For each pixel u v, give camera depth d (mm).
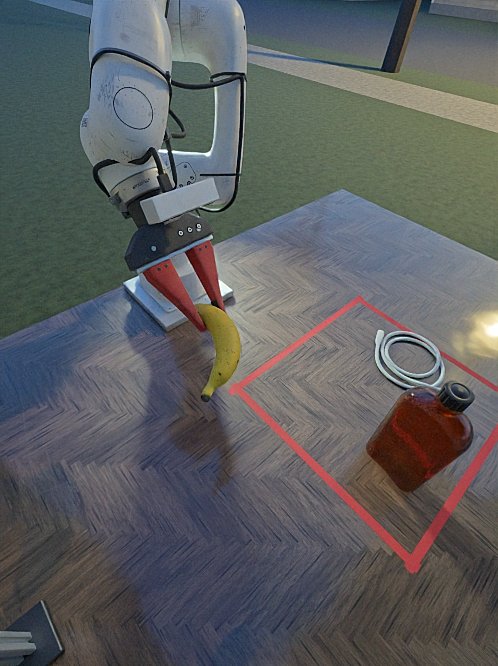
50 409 566
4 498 473
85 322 700
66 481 492
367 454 541
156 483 496
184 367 637
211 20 456
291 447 542
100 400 582
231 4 457
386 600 418
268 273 839
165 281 419
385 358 667
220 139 521
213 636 388
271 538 456
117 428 549
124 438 539
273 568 434
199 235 447
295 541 455
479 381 649
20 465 503
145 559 433
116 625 390
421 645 392
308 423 572
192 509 475
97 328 691
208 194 390
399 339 704
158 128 351
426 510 490
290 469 519
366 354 680
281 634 392
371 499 496
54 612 395
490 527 479
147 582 418
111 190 397
